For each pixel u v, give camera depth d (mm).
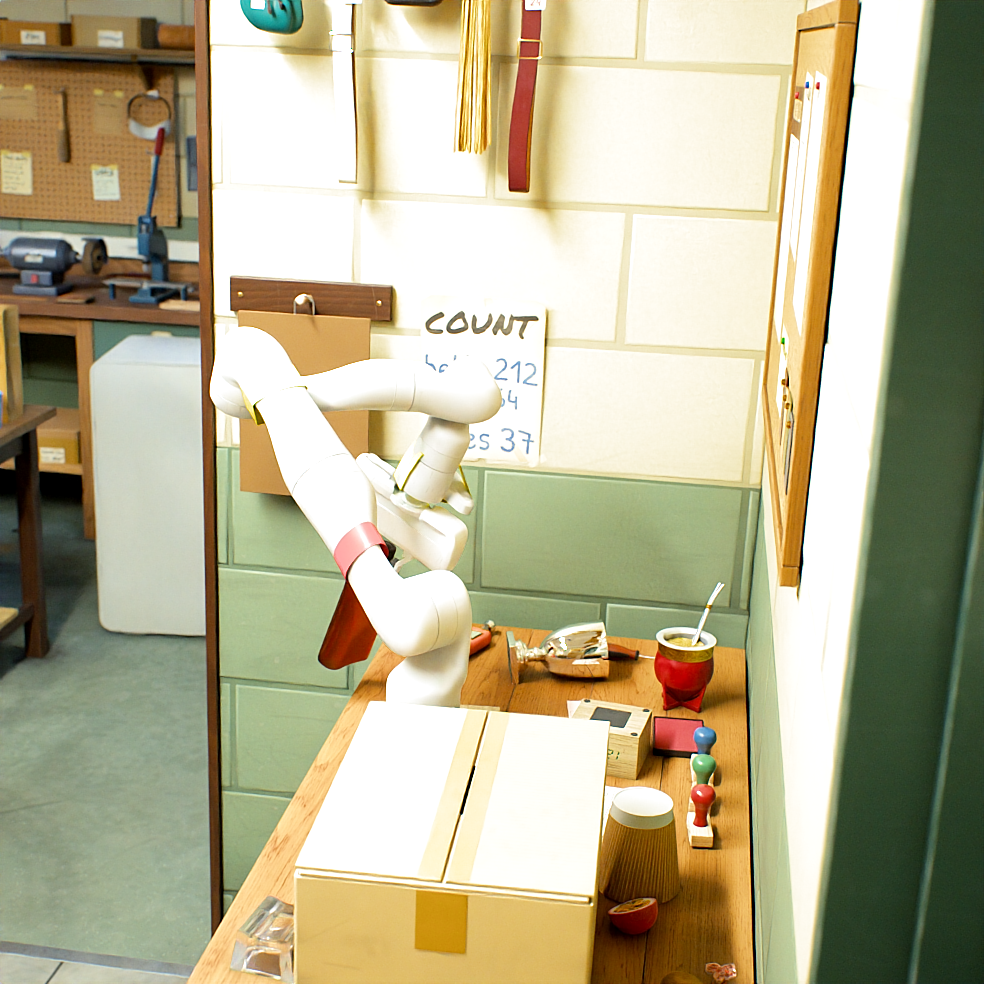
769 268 2420
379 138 2460
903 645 884
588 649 2356
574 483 2575
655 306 2466
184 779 3827
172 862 3447
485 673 2410
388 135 2456
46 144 5732
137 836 3552
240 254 2552
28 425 4196
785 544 1493
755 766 2055
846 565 1082
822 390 1422
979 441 843
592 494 2576
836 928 944
